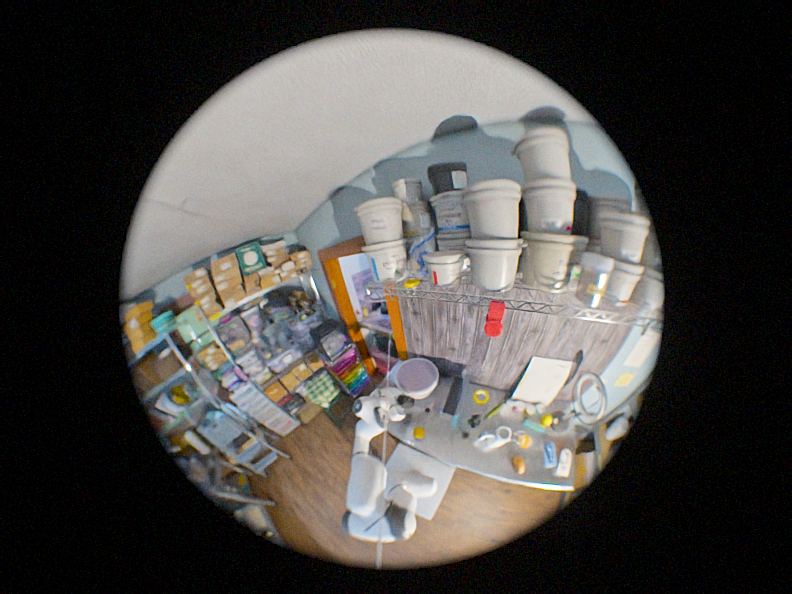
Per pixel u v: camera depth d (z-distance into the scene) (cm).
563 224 15.5
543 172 13.4
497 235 23.8
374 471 22.6
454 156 39.7
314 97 11.4
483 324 67.4
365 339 199.8
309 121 19.5
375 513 10.8
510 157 27.5
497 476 26.3
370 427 43.1
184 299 54.2
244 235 87.6
